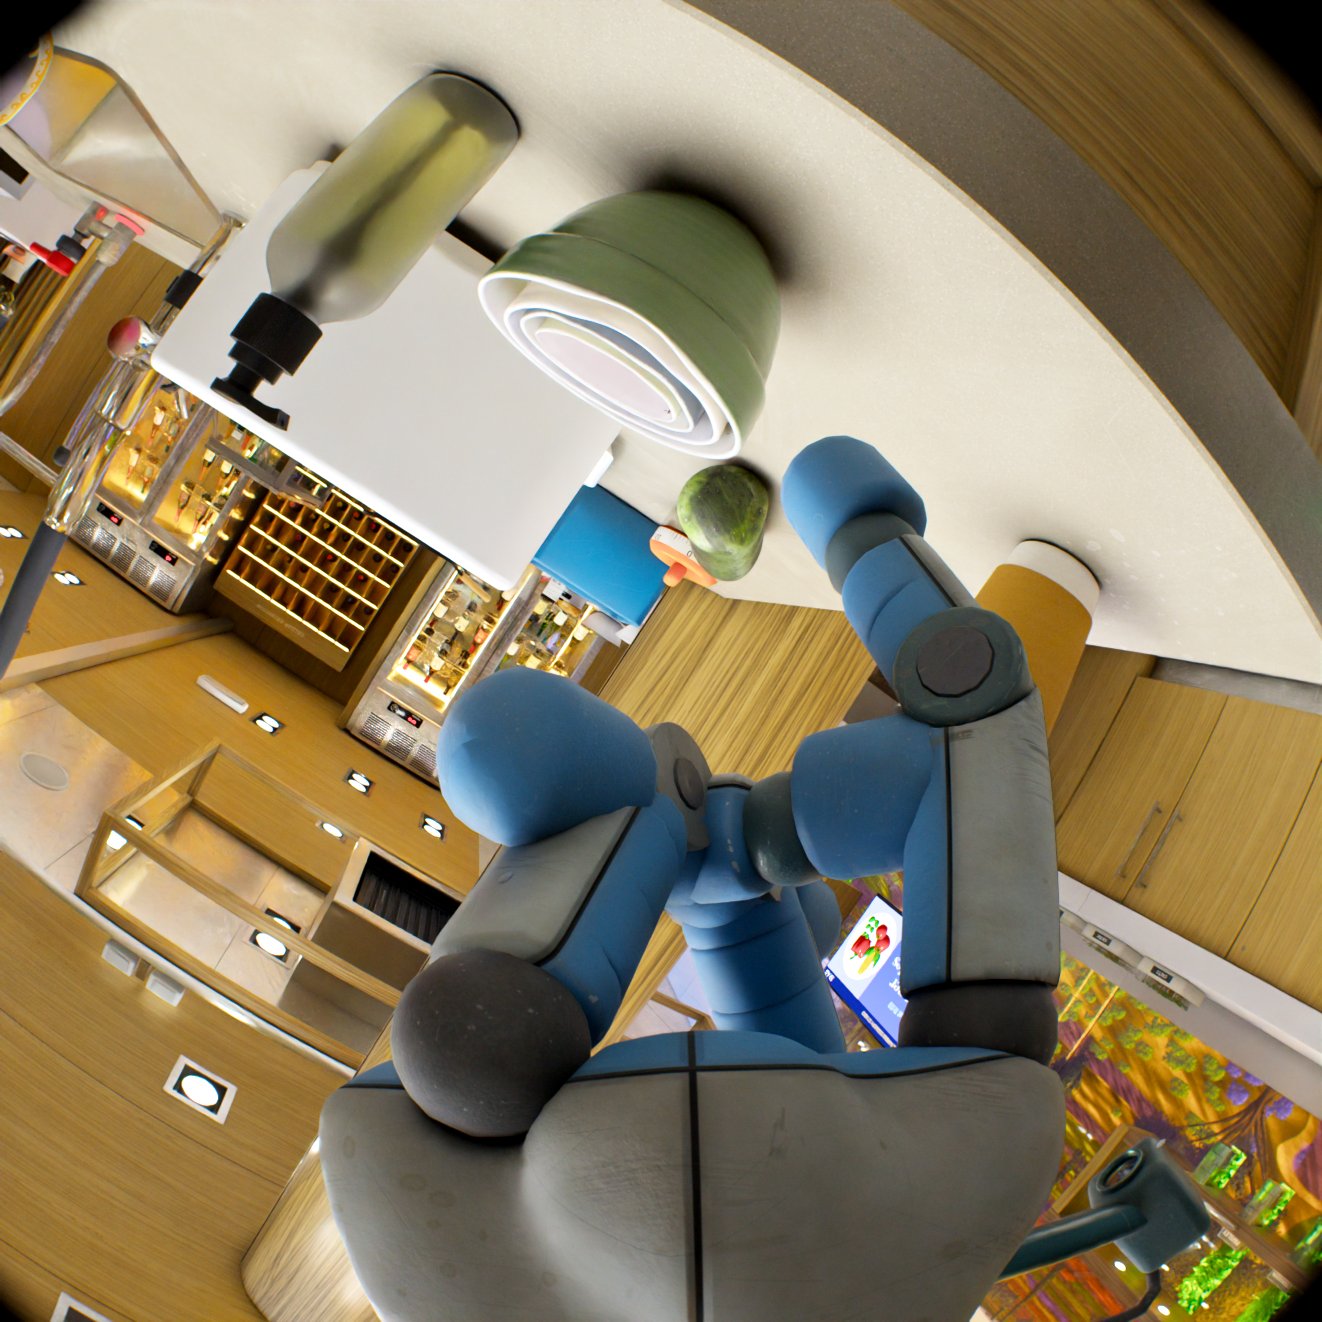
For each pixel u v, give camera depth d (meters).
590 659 5.591
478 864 4.637
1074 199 0.164
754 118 0.172
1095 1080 2.057
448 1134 0.082
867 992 2.966
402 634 5.320
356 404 0.342
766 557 0.678
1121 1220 0.104
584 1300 0.067
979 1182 0.072
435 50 0.198
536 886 0.095
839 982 3.158
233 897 1.988
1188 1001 1.773
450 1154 0.079
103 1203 1.033
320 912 2.680
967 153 0.157
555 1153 0.069
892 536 0.141
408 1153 0.079
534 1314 0.068
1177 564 0.246
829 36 0.146
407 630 5.323
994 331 0.204
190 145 0.385
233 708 4.258
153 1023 1.666
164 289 5.194
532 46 0.179
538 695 0.104
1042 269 0.165
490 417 0.365
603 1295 0.064
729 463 0.494
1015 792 0.104
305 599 5.837
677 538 0.674
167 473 4.814
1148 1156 0.113
